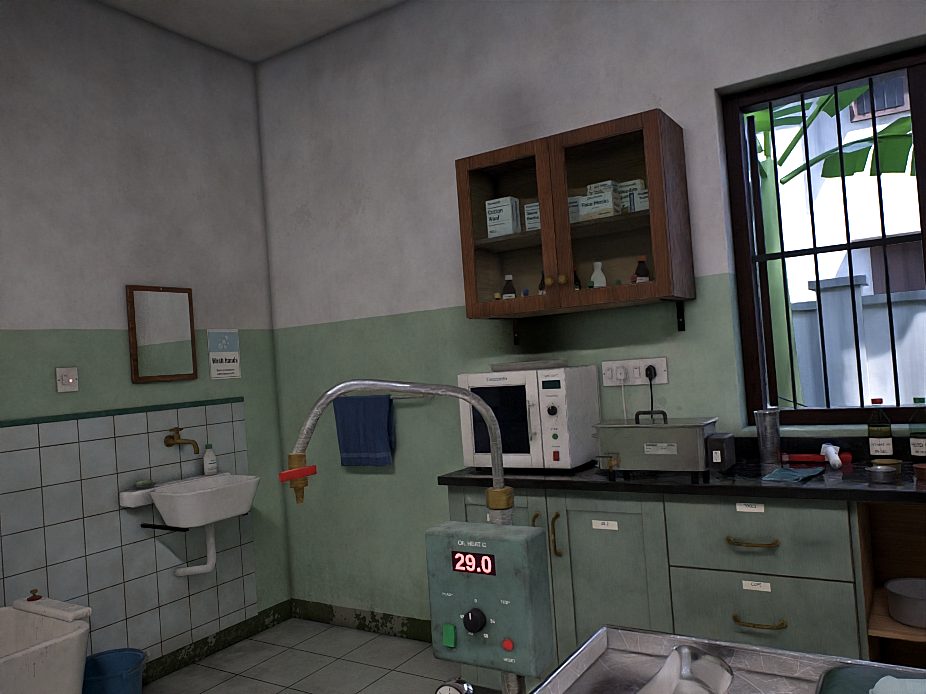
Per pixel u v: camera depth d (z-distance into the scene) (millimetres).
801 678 1059
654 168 2333
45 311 2757
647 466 2175
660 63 2605
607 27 2709
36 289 2735
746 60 2446
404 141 3237
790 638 1989
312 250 3559
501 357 2989
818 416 2445
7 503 2590
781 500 1994
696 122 2540
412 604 3271
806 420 2466
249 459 3532
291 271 3641
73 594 2764
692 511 2127
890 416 2331
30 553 2644
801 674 1057
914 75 2275
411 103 3211
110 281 2989
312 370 3577
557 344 2850
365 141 3360
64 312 2818
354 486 3444
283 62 3639
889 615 1991
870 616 1994
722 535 2082
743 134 2609
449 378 3133
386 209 3301
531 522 2374
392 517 3322
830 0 2305
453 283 3110
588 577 2319
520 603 1010
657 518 2184
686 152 2561
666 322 2614
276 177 3684
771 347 2621
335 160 3463
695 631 2130
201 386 3328
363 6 3232
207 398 3351
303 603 3647
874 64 2333
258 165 3720
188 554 3201
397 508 3305
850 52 2279
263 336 3665
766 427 2324
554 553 2333
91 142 2963
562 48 2810
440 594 1084
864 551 2015
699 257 2545
